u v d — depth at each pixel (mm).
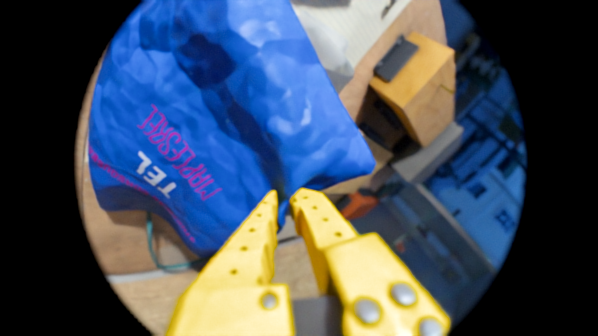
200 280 57
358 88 295
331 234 73
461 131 467
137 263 318
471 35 1921
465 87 2256
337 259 52
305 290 567
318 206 91
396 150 560
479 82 2095
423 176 636
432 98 292
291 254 644
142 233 271
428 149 513
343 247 55
